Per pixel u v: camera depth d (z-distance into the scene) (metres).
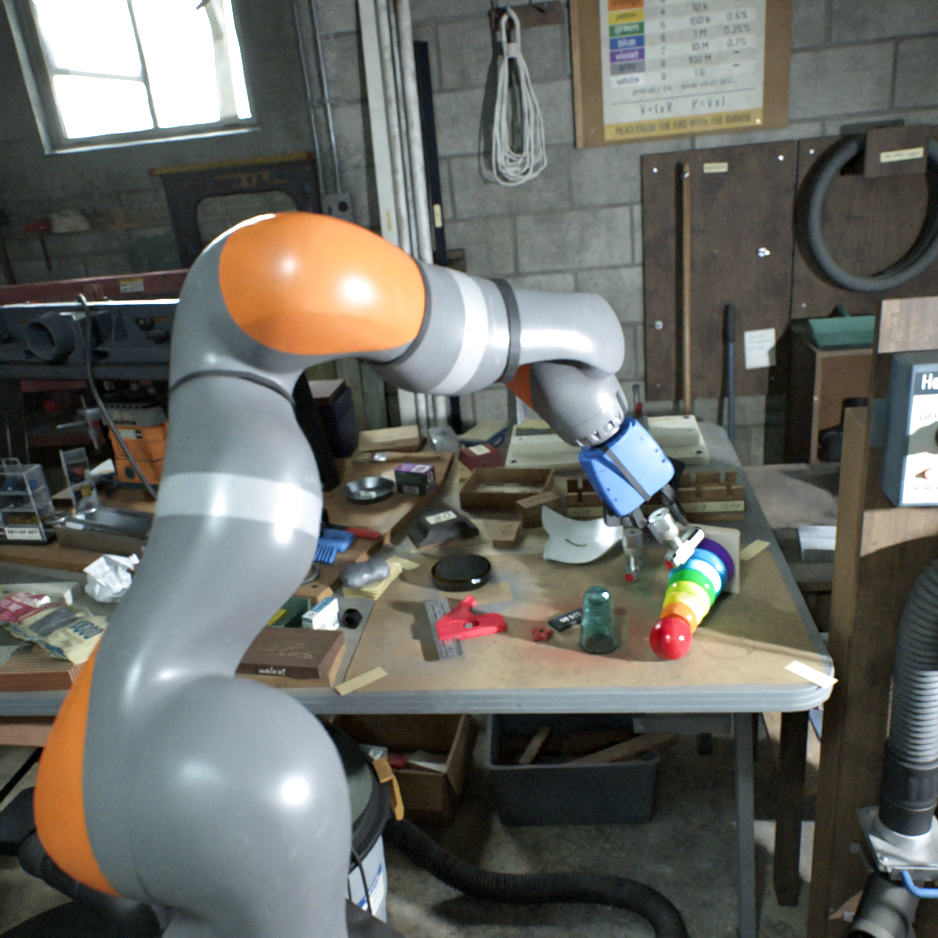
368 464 1.861
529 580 1.350
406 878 1.972
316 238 0.684
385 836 1.896
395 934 0.944
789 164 2.719
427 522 1.504
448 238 2.957
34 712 1.194
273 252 0.678
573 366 0.982
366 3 2.674
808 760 1.752
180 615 0.645
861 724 1.172
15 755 2.543
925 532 1.052
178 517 0.658
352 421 2.002
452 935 1.819
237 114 2.955
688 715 1.667
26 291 2.910
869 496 1.042
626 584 1.308
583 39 2.660
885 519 1.051
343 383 1.994
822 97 2.652
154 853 0.583
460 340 0.852
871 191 2.721
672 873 1.911
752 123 2.695
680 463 1.135
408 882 1.961
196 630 0.654
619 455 1.087
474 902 1.892
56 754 0.634
